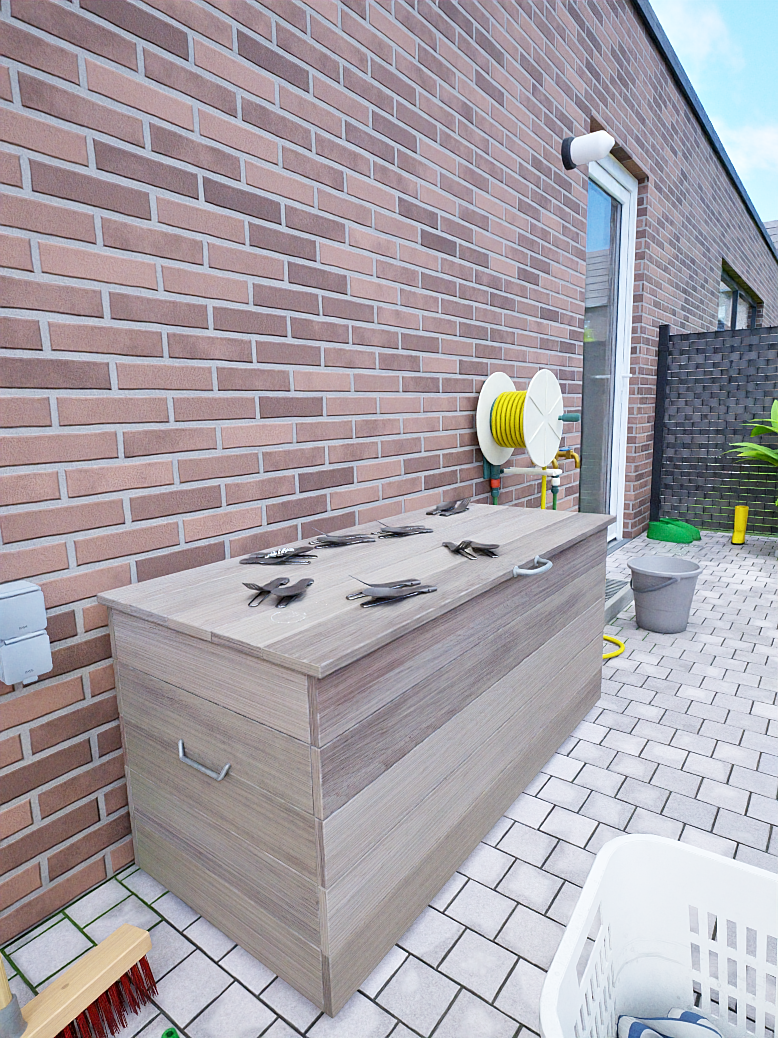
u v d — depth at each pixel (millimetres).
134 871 1199
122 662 1075
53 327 1007
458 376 2052
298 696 798
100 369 1076
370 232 1626
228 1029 884
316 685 775
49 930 1063
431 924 1056
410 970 971
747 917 820
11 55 925
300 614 934
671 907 872
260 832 899
